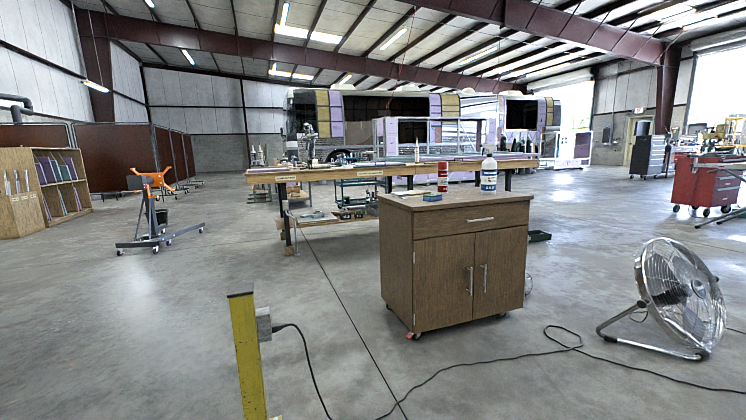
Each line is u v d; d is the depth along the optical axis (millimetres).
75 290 2667
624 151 14529
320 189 9266
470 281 1740
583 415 1281
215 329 2000
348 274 2822
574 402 1347
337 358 1682
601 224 4267
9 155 4858
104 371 1639
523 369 1555
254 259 3304
